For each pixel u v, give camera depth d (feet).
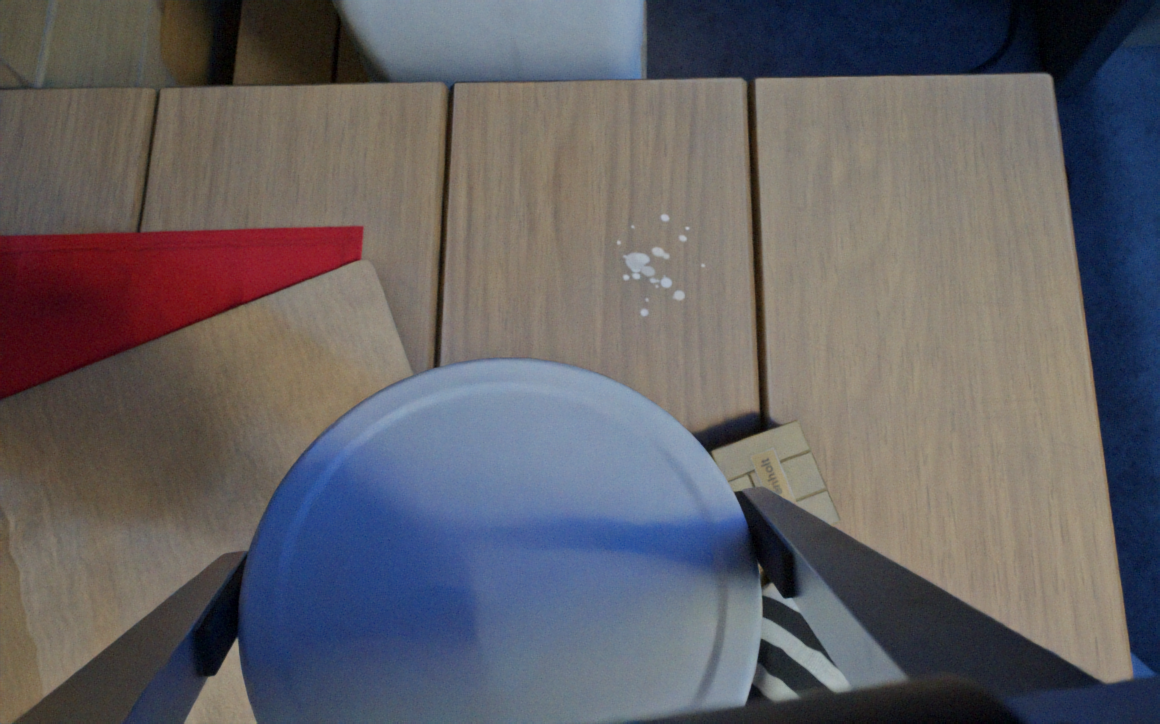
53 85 2.597
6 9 2.408
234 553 0.582
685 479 0.567
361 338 1.462
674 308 1.474
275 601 0.520
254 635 0.510
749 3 4.977
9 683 1.349
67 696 0.417
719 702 0.504
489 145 1.559
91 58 2.781
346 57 3.118
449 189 1.541
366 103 1.588
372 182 1.549
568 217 1.520
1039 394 1.417
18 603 1.377
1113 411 4.348
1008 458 1.394
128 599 1.373
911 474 1.393
